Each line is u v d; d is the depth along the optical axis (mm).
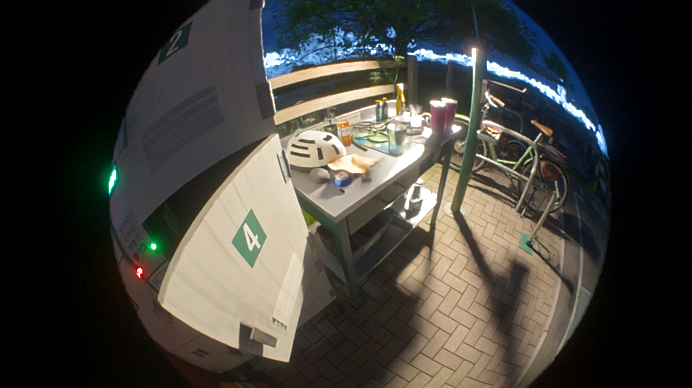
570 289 736
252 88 285
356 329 1029
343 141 885
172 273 125
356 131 1032
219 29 150
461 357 772
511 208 1684
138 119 105
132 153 120
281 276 399
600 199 1372
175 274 129
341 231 678
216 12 105
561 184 1918
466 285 1169
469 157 1327
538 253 1203
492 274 1187
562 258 1047
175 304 113
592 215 1225
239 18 163
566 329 405
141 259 182
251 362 775
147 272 199
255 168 310
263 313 306
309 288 704
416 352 869
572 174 2132
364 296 1207
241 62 237
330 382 741
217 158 296
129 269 121
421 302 1132
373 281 1289
